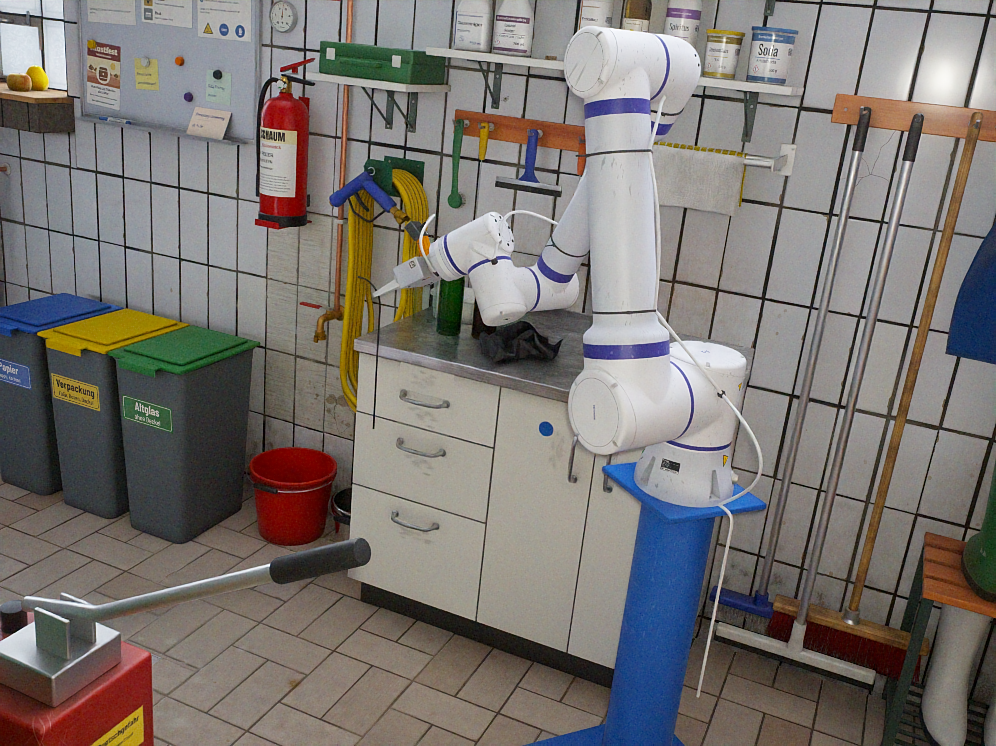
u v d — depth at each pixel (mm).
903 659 2513
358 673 2543
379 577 2726
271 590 2872
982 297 2338
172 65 3131
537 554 2489
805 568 2707
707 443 1816
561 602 2497
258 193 2996
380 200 2723
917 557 2570
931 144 2300
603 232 1672
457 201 2788
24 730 1226
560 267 2039
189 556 3006
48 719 1237
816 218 2451
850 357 2508
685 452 1825
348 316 2961
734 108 2462
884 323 2450
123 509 3200
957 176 2177
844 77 2340
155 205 3329
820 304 2441
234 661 2539
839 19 2311
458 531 2572
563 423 2359
